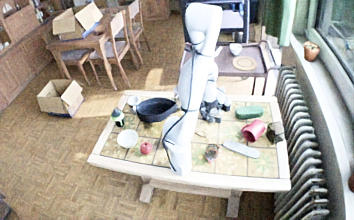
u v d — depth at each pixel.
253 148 0.929
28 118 2.658
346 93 0.691
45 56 3.741
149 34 3.814
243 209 1.238
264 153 0.888
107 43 2.786
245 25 1.852
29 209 1.585
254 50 1.480
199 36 0.701
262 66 1.312
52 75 3.458
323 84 0.862
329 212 0.522
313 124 0.936
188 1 1.929
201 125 1.130
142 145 1.044
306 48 0.986
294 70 1.302
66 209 1.546
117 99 2.542
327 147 0.738
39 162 2.011
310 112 0.993
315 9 1.016
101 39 2.208
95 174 1.778
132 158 1.069
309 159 0.753
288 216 0.799
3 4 3.222
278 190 0.737
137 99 1.324
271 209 1.165
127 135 1.174
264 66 1.306
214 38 0.610
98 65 3.325
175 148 0.817
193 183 0.896
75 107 2.520
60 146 2.135
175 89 1.237
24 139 2.341
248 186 0.791
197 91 0.669
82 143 2.106
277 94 1.333
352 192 0.437
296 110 0.966
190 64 0.652
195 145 1.039
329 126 0.679
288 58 1.439
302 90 1.140
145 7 4.137
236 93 2.147
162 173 0.959
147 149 1.027
